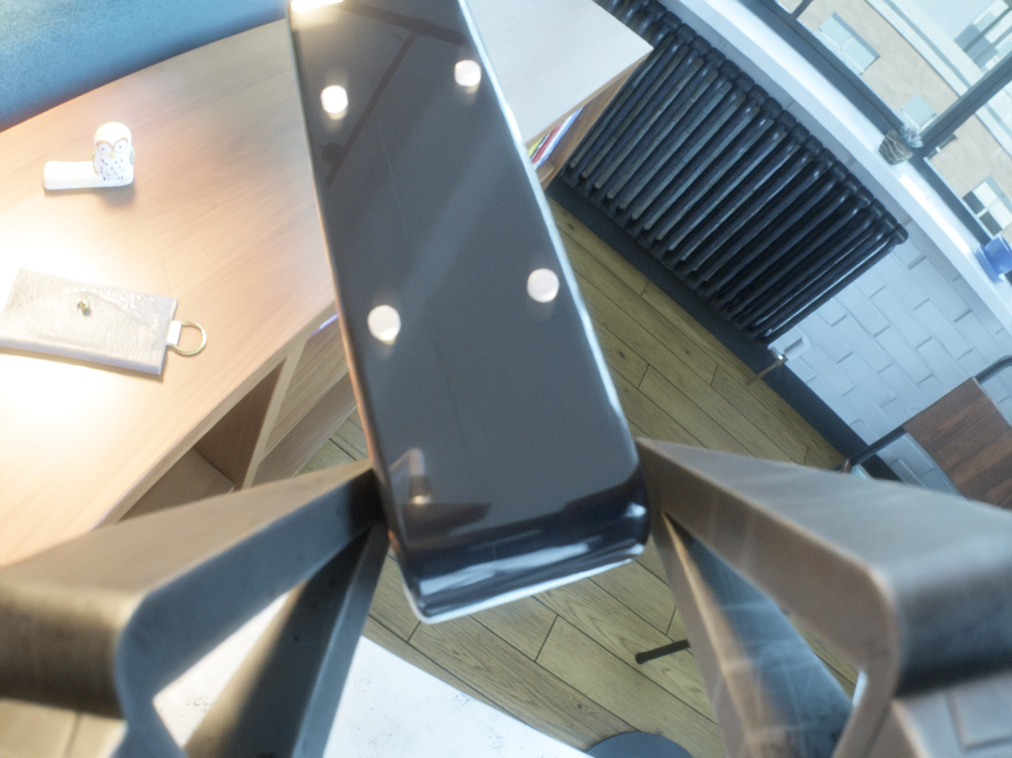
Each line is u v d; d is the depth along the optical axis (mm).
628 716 1178
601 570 100
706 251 1676
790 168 1432
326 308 450
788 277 1686
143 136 441
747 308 1804
